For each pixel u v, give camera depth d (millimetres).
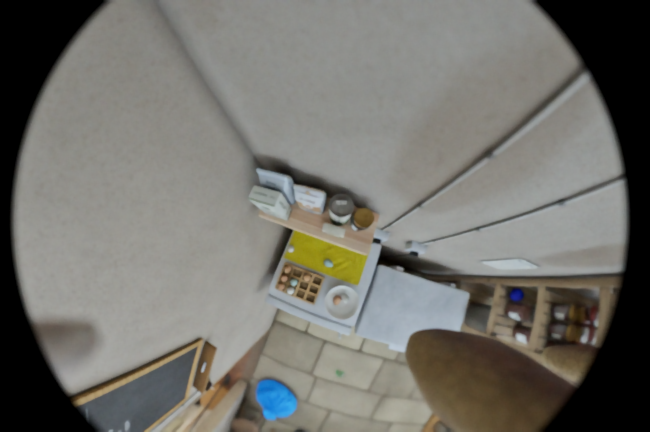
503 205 237
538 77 58
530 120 93
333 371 1348
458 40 78
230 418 961
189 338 385
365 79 164
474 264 667
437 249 683
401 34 98
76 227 102
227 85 229
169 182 247
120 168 150
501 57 68
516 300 528
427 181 302
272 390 1173
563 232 174
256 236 688
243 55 166
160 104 170
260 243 747
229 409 880
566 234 171
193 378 412
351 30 111
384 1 74
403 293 851
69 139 70
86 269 118
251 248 675
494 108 115
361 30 108
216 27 122
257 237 699
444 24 72
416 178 309
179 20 104
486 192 238
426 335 213
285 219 551
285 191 469
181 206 292
